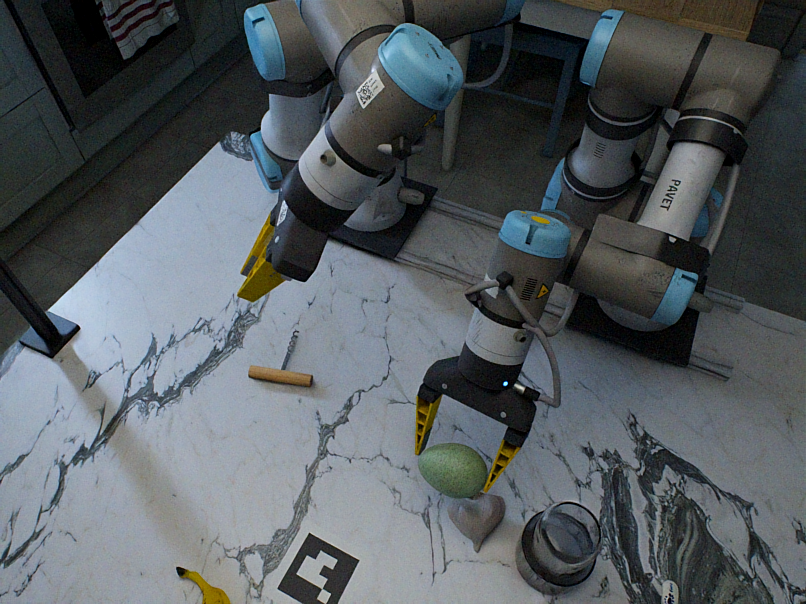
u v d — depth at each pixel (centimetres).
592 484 79.3
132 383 87.5
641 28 60.1
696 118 58.9
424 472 67.5
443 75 41.6
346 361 89.9
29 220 201.4
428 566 73.2
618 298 60.6
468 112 247.5
